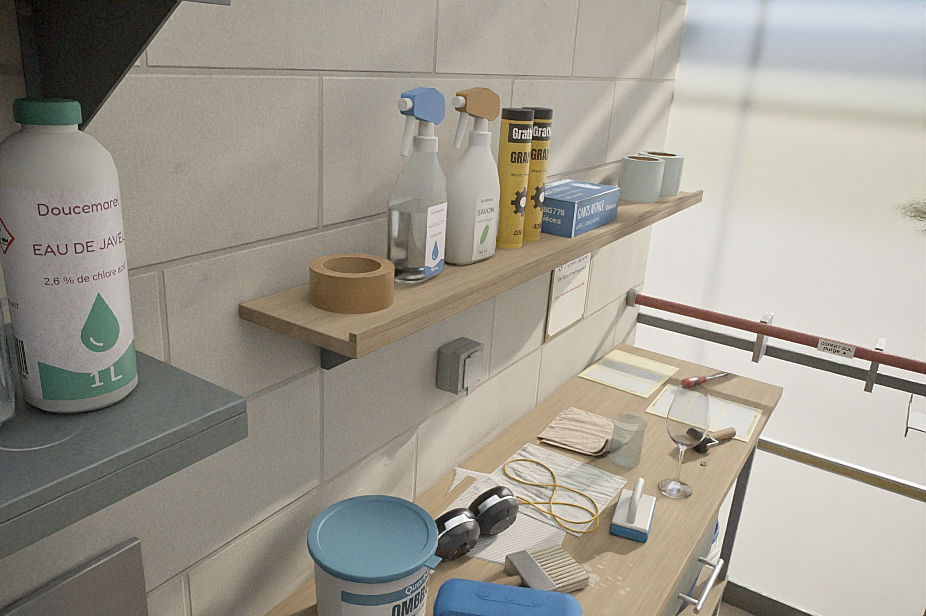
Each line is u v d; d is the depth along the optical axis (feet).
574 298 6.074
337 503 3.567
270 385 3.266
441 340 4.441
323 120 3.155
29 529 1.600
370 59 3.315
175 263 2.686
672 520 4.509
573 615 3.165
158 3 1.755
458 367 4.365
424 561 3.221
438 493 4.619
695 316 7.001
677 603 4.334
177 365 2.803
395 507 3.584
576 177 5.570
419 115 3.143
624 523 4.286
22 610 2.426
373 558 3.216
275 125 2.934
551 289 5.630
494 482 4.772
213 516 3.157
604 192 4.764
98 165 1.778
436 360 4.446
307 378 3.470
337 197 3.347
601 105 5.649
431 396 4.498
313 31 2.986
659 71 6.572
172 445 1.889
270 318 2.891
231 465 3.177
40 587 2.525
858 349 6.282
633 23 5.804
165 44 2.444
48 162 1.692
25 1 2.037
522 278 3.701
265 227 3.019
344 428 3.814
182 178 2.625
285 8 2.836
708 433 5.619
